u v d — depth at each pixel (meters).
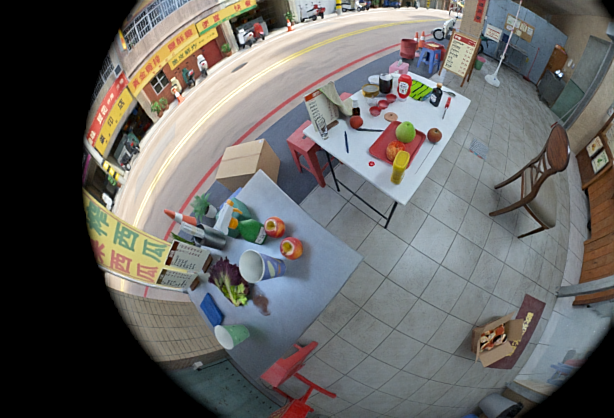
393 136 0.736
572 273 0.668
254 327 0.316
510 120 1.937
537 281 0.807
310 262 0.472
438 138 0.667
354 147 0.708
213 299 0.335
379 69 2.523
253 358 0.230
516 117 1.999
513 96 2.383
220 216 0.320
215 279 0.359
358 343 0.755
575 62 1.072
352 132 0.754
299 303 0.395
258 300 0.379
